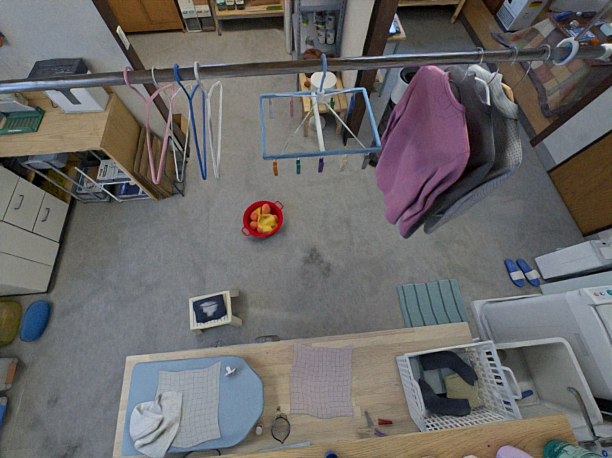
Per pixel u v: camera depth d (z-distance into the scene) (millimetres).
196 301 1929
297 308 2170
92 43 1667
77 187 2478
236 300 2195
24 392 1918
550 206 2563
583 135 2360
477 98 770
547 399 1450
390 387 1215
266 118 3015
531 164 2767
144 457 1107
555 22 2726
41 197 2154
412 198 1036
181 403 1114
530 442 819
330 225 2474
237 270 2298
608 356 1247
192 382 1148
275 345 1287
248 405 1115
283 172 2714
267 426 1154
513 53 647
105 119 1881
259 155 2802
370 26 1806
